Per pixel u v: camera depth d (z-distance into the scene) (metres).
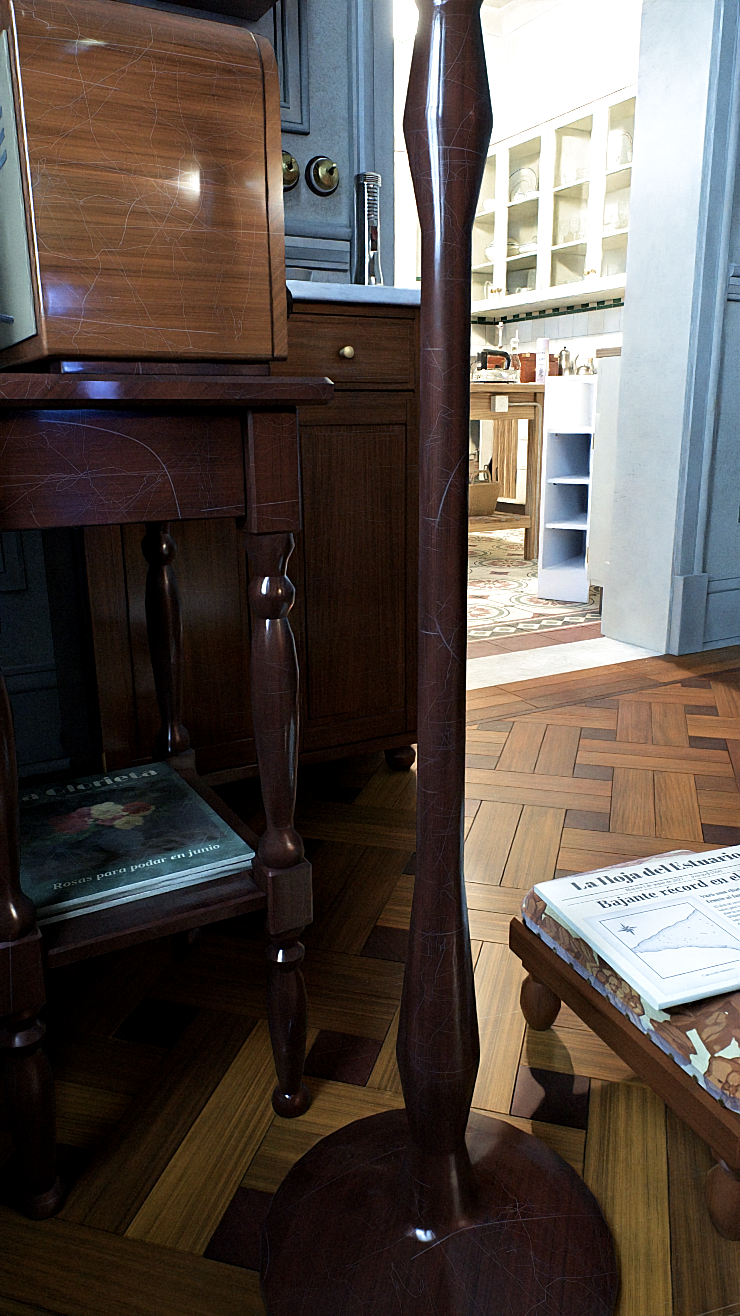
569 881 0.967
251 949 1.213
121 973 1.163
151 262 0.664
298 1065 0.912
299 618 1.601
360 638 1.667
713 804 1.648
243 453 0.750
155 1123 0.916
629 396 2.662
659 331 2.533
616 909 0.911
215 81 0.658
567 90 5.983
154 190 0.654
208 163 0.668
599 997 0.892
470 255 0.563
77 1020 1.073
